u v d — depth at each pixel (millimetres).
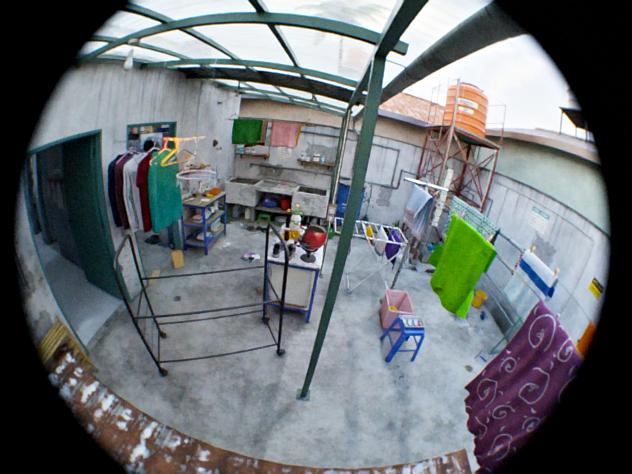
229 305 2612
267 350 2134
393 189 4882
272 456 1142
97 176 1482
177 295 2548
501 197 3129
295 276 2357
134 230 1773
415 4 256
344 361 2135
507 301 2490
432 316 2888
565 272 1485
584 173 1311
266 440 1270
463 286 1098
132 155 1504
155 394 1337
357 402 1700
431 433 1326
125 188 1504
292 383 1830
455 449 1085
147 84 1677
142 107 1771
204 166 3394
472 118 3027
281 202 4804
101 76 970
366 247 4595
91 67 772
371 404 1681
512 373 531
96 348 1421
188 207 3422
